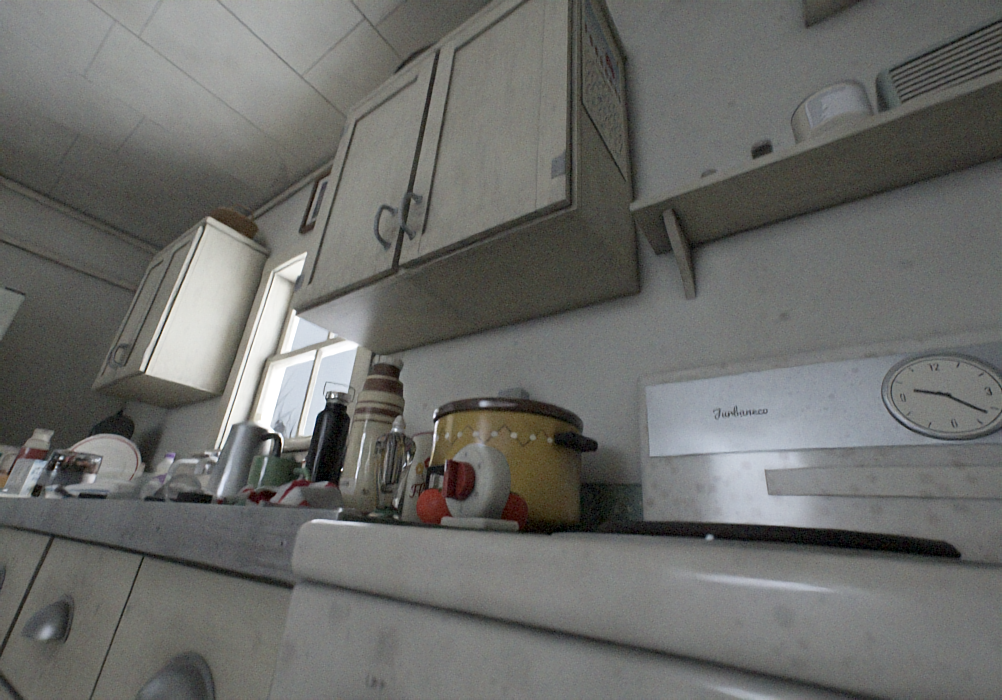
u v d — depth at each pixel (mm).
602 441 855
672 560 131
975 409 517
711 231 849
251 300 2125
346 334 1233
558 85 817
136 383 1873
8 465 1781
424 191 954
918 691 96
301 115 1958
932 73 649
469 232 808
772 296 771
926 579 101
